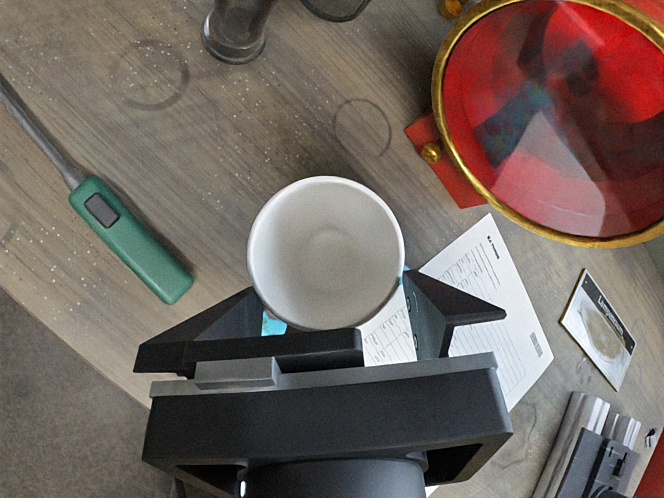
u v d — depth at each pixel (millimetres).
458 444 94
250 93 335
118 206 271
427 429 93
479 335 418
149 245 278
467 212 424
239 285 325
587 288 498
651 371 584
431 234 403
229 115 327
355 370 106
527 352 451
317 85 361
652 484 675
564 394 481
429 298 139
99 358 278
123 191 292
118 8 291
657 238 571
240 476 110
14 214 257
